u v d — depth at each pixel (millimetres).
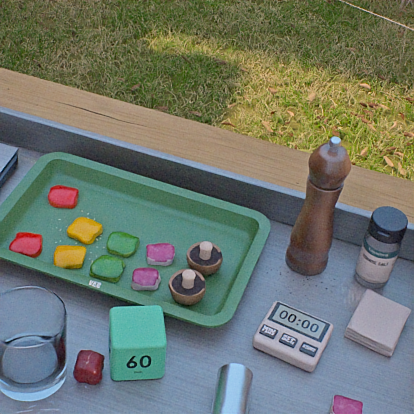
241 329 1005
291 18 4074
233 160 1235
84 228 1085
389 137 3426
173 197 1129
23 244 1056
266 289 1056
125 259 1067
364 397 949
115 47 3742
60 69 3590
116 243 1072
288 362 971
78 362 915
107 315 1003
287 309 1007
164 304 984
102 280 1038
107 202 1141
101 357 923
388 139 3454
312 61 3827
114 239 1076
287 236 1129
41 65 3588
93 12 3956
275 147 1267
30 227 1094
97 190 1156
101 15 3941
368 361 987
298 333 983
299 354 961
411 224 1086
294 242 1058
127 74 3579
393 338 992
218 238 1110
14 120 1185
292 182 1211
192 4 4082
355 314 1013
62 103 1299
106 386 929
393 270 1100
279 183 1207
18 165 1185
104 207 1134
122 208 1136
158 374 935
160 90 3478
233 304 993
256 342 975
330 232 1044
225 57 3746
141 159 1155
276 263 1090
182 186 1162
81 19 3895
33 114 1273
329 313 1036
